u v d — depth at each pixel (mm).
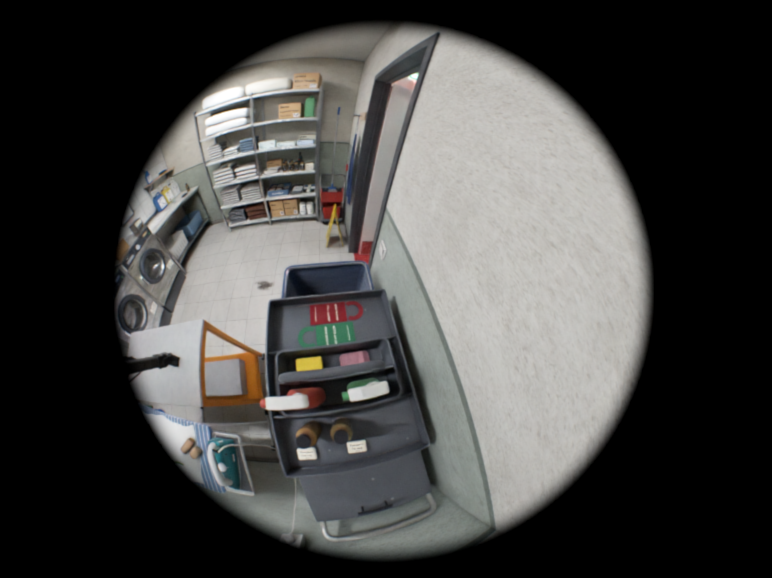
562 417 104
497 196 215
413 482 343
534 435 137
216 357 928
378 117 880
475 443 266
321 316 612
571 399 100
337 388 479
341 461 339
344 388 485
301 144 1421
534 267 178
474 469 241
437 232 401
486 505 145
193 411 642
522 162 148
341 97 1187
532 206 160
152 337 312
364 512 224
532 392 168
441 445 404
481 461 230
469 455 274
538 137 104
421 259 494
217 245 1770
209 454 183
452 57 120
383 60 408
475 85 137
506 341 233
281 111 945
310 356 512
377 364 284
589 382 82
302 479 282
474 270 300
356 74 917
